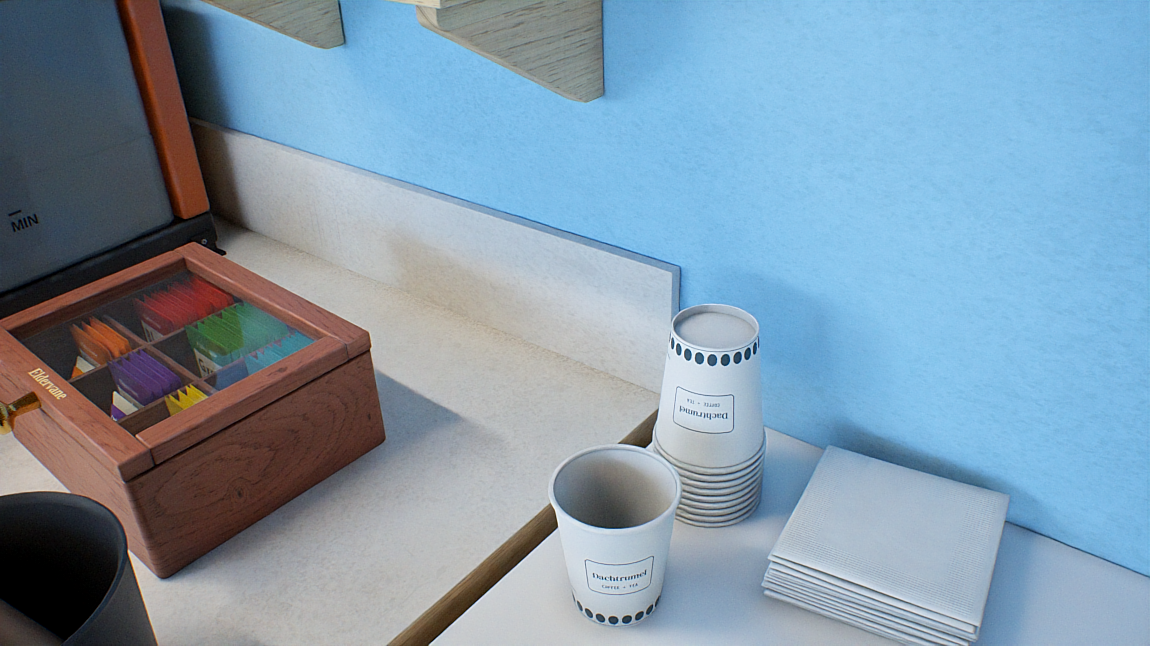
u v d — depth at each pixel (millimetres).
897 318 639
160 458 598
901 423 673
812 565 572
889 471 648
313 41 843
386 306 942
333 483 713
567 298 816
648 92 686
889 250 620
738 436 625
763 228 675
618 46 685
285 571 636
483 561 640
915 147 578
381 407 795
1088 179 523
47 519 519
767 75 620
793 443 734
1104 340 556
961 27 530
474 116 810
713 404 611
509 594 613
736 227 690
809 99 609
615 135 723
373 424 736
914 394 656
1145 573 603
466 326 903
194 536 638
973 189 567
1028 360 592
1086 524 615
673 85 670
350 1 845
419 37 810
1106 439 582
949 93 551
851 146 605
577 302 810
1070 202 534
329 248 1019
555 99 744
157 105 962
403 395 809
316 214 1006
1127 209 517
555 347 855
